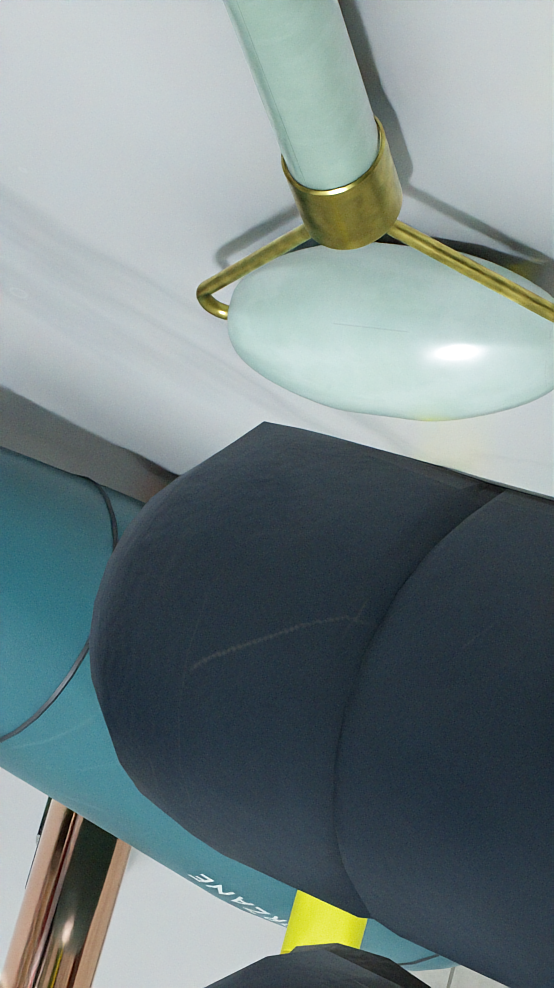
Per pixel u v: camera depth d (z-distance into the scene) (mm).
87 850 549
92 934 549
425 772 57
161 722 64
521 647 55
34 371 397
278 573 61
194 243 329
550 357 298
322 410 379
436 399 304
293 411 383
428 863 58
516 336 296
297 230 292
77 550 392
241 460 65
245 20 238
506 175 285
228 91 283
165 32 273
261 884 450
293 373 311
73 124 303
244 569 62
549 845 55
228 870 446
